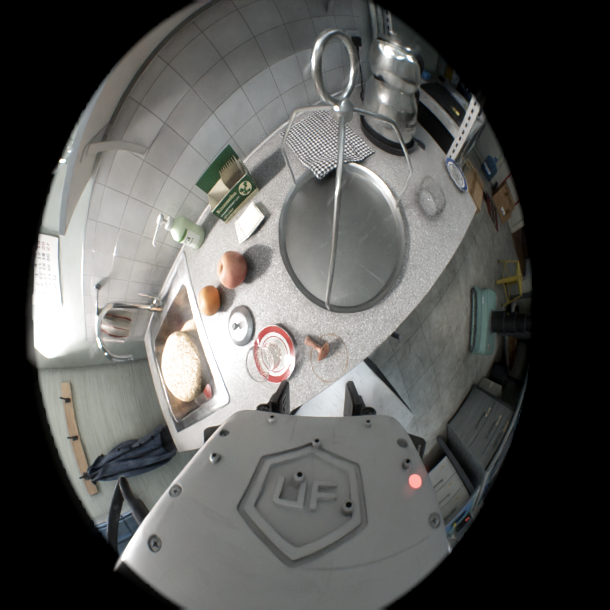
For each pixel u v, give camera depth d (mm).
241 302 402
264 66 175
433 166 198
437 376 791
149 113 111
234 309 399
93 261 192
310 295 321
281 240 346
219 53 95
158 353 638
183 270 508
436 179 200
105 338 317
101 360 423
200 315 461
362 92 261
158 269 492
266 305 376
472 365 567
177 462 676
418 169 225
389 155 259
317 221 331
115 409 433
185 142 249
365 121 248
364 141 284
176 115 172
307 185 340
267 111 308
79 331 202
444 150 210
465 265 650
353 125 292
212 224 458
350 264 304
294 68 200
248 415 71
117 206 197
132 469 306
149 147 178
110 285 311
